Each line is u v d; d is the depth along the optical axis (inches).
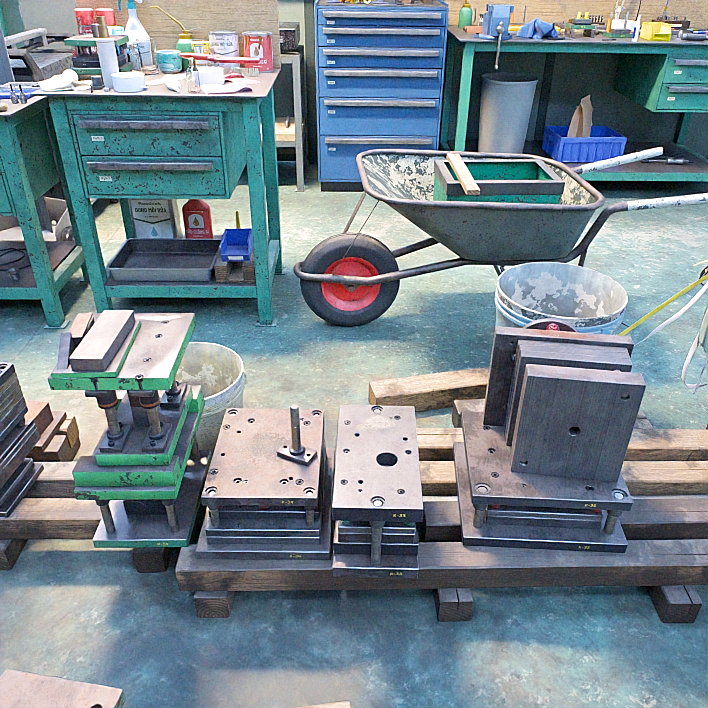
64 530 60.20
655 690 52.24
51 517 59.57
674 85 139.69
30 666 53.19
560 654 54.77
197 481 62.41
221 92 82.16
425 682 52.52
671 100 141.31
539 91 166.14
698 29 156.91
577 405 52.94
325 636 55.88
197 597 55.80
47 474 64.34
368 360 92.96
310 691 51.75
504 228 84.42
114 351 50.25
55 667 53.14
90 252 93.78
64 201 118.74
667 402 85.41
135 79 82.00
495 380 60.24
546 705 51.08
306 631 56.25
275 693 51.57
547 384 52.27
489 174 96.12
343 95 143.11
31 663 53.41
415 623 57.07
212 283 97.76
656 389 87.89
